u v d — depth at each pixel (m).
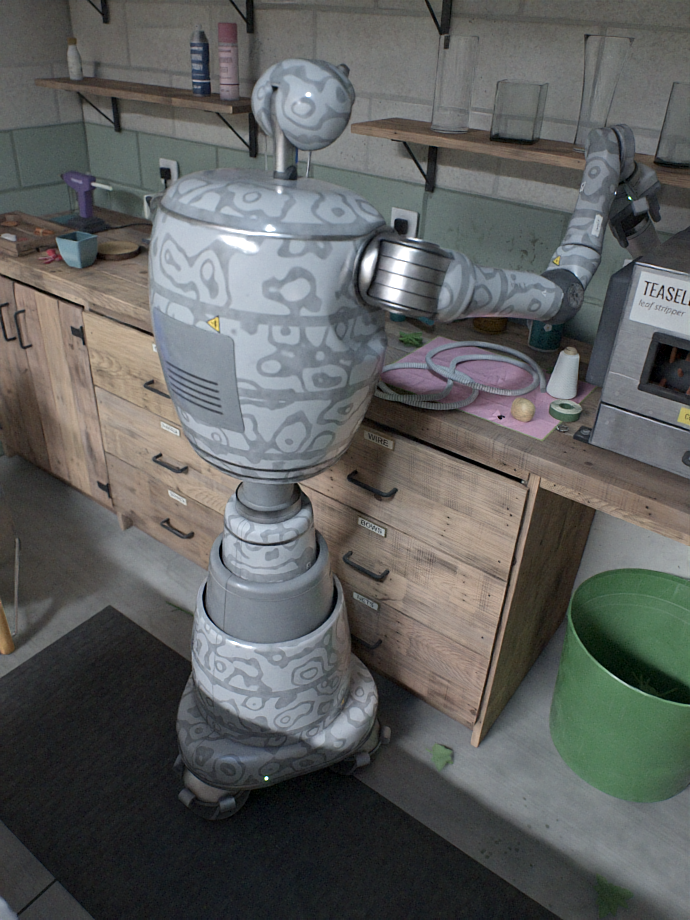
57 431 2.460
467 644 1.663
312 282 0.979
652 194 1.307
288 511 1.338
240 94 2.166
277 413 1.079
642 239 1.390
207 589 1.457
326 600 1.449
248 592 1.355
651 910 1.504
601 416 1.321
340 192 1.035
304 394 1.064
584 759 1.728
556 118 1.651
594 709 1.631
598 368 1.348
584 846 1.620
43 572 2.314
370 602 1.809
